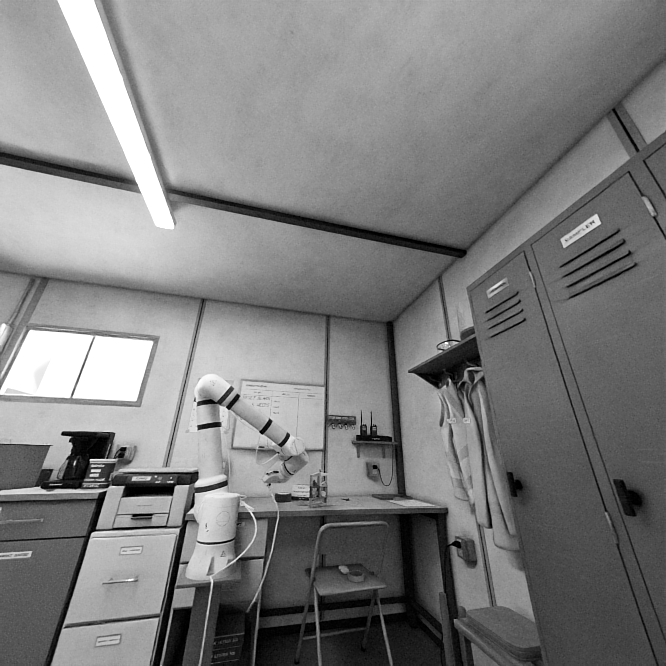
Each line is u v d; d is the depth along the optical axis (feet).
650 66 3.492
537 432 2.866
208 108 3.945
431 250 6.364
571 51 3.364
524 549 2.874
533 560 2.777
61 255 6.931
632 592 2.076
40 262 7.204
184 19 3.167
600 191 2.562
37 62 3.553
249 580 4.934
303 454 5.648
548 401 2.791
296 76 3.598
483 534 5.152
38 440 6.484
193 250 6.654
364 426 8.104
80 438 5.846
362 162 4.607
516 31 3.212
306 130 4.177
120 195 5.292
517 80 3.611
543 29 3.198
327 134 4.222
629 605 2.083
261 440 7.555
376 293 8.238
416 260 6.842
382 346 9.622
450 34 3.235
